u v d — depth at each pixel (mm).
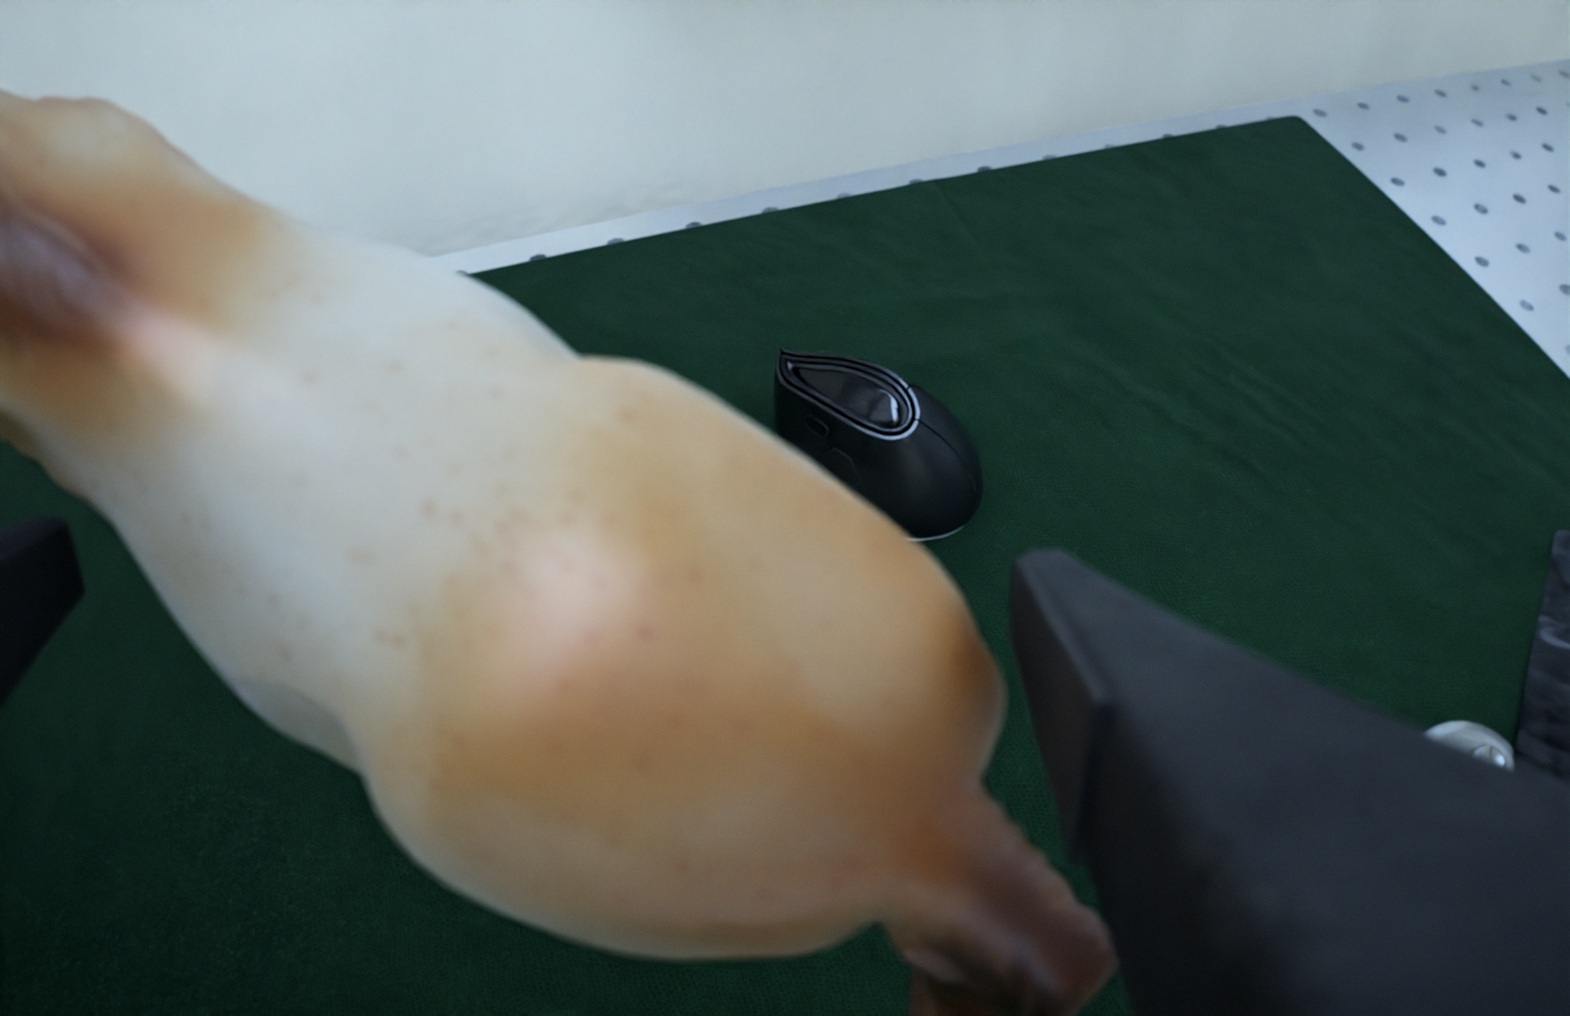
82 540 497
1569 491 558
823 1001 363
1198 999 51
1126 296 680
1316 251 722
